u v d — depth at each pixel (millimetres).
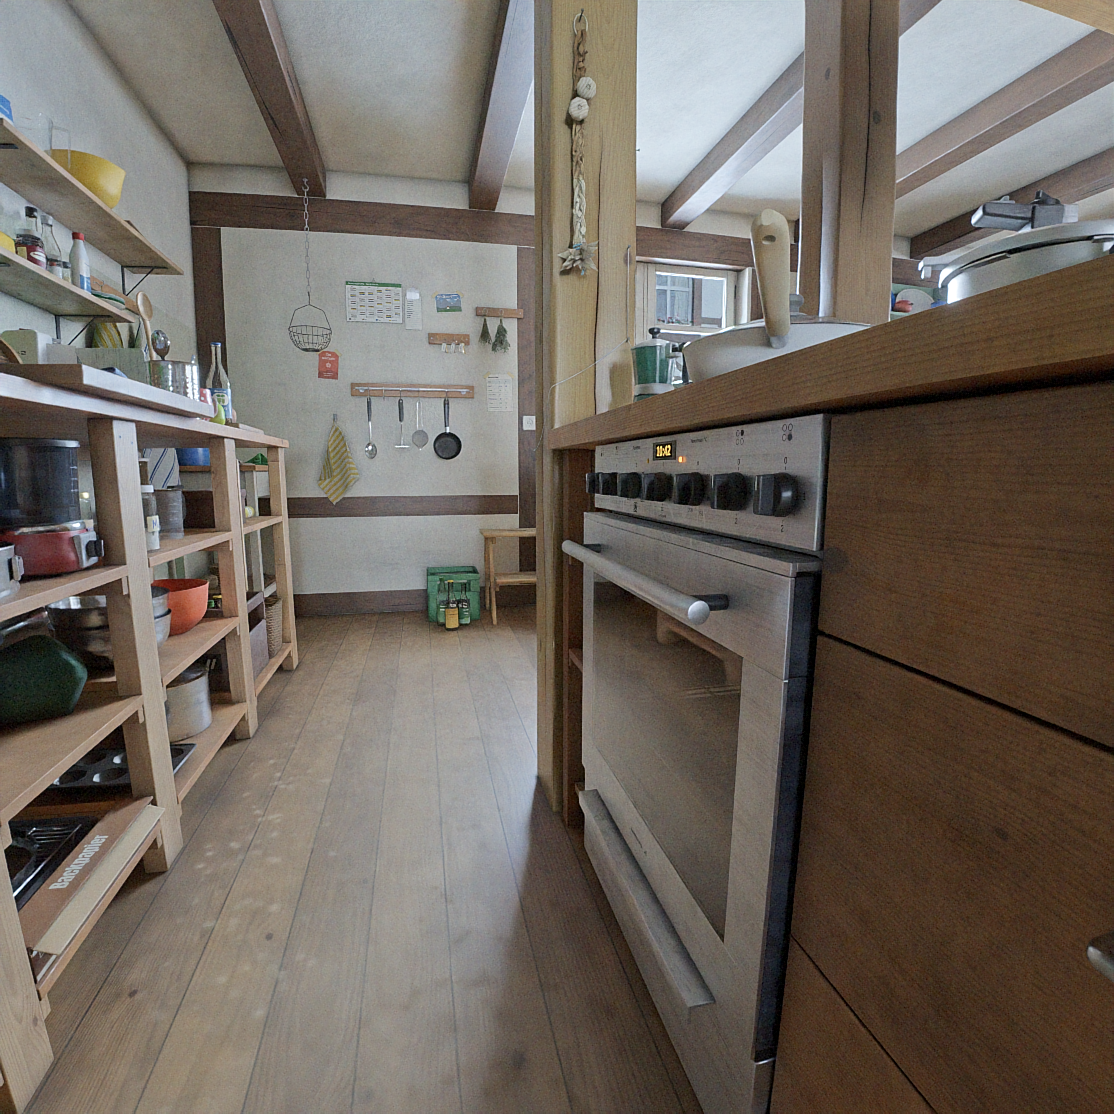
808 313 1501
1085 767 260
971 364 281
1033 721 288
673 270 3606
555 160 1182
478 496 3451
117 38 1962
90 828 1067
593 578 975
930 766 349
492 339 3337
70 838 1065
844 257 1387
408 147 2803
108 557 1052
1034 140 2596
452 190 3168
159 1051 775
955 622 330
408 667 2451
